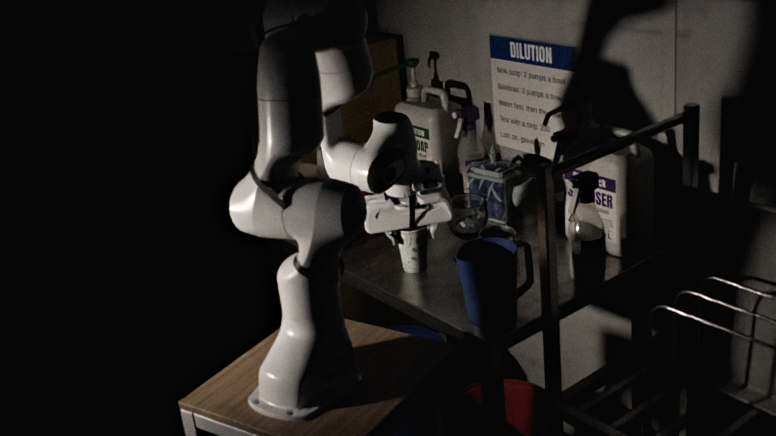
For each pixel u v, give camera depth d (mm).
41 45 8289
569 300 1956
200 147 2972
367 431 1578
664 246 2145
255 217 1615
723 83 1941
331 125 1906
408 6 2691
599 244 1981
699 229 1811
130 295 4207
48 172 6028
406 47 2757
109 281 4370
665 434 1728
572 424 1819
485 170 2346
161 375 3532
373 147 1896
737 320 1793
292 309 1662
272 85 1543
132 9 6361
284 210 1589
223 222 2895
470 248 1920
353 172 1898
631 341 2384
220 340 3348
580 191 1948
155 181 5643
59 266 4594
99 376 3572
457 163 2596
